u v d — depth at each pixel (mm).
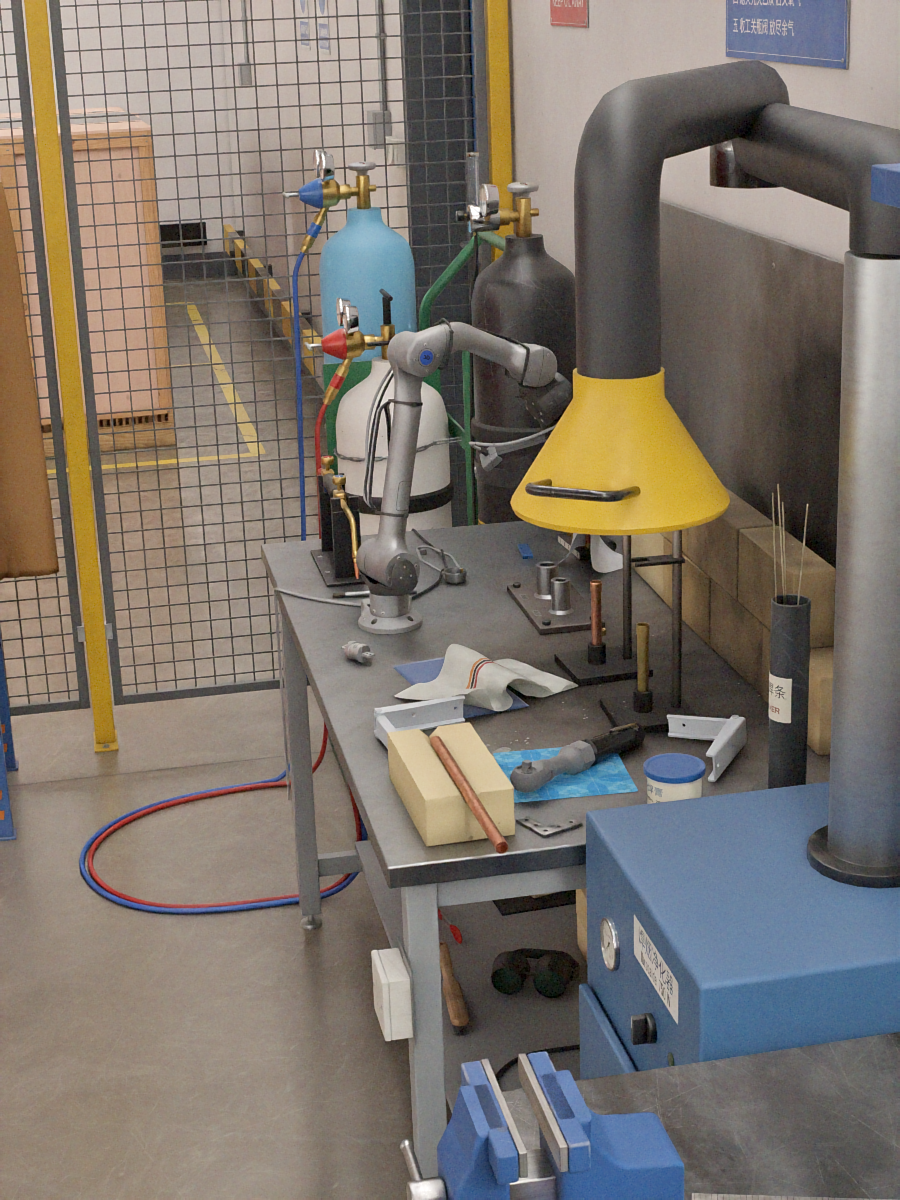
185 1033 3482
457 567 3403
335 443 4357
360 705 2829
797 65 2793
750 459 3128
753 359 3068
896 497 1968
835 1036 1950
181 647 5511
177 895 4013
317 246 8393
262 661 5374
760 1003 1919
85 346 4520
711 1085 1800
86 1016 3550
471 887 2380
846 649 2046
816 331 2794
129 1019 3535
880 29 2499
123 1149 3137
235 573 6180
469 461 4138
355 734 2722
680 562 2666
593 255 1999
